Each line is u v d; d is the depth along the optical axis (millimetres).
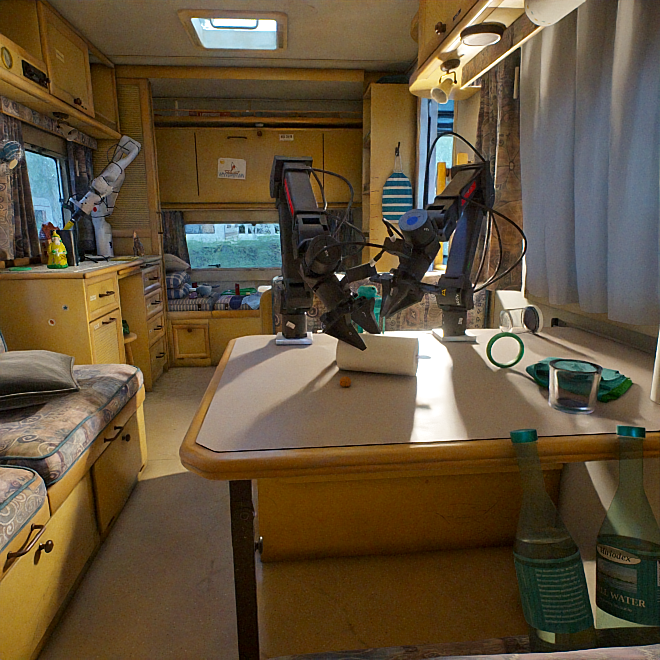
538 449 644
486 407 770
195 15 2247
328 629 1214
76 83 2433
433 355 1077
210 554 1495
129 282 2820
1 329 2000
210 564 1450
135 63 2962
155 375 3161
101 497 1502
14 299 1980
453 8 1477
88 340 2041
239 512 1001
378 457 625
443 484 1457
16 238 2273
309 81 3362
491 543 1515
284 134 3705
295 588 1352
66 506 1265
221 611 1273
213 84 3415
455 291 1171
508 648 648
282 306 1173
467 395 824
